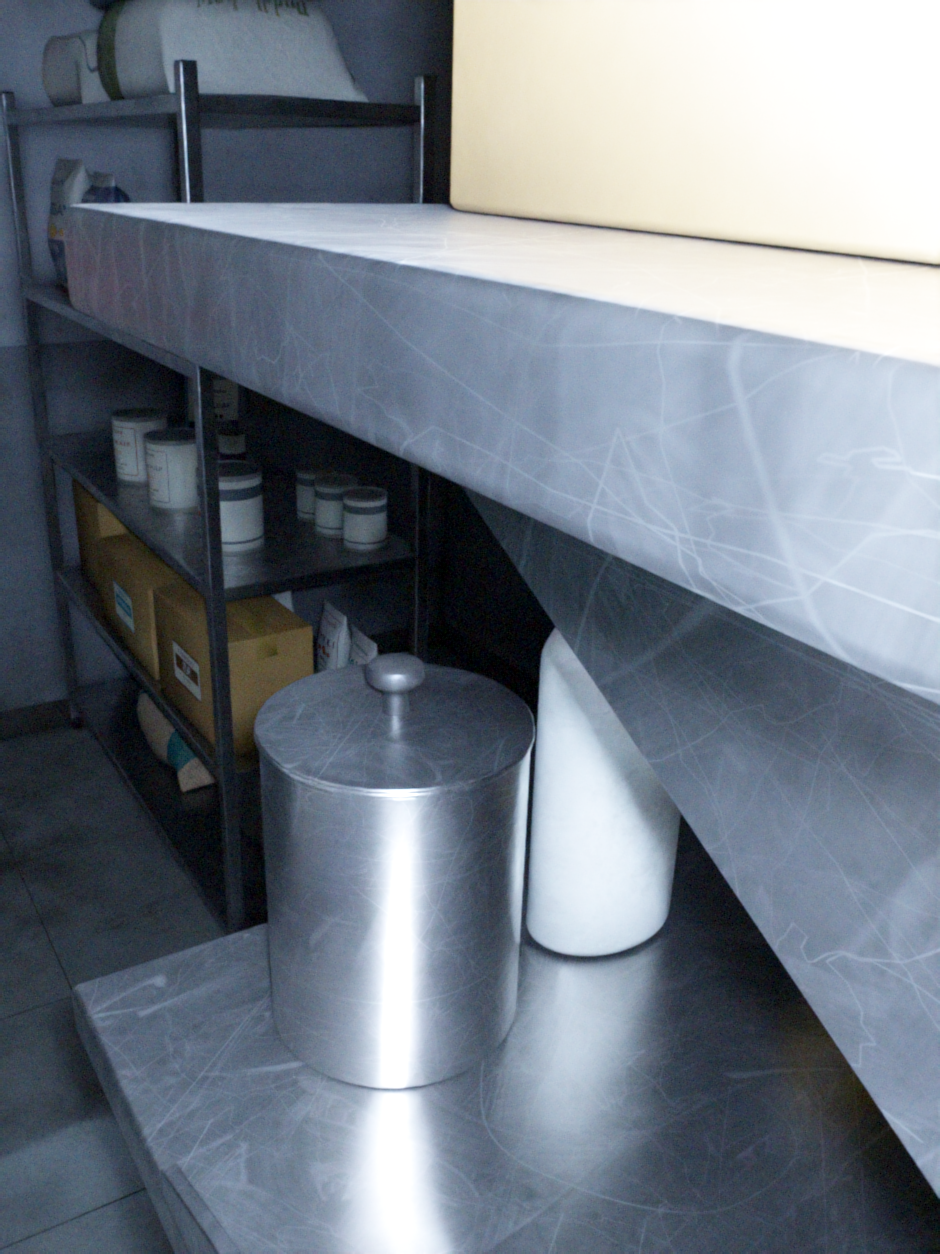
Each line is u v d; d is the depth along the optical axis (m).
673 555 0.131
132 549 3.004
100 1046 0.578
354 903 0.515
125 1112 0.541
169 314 0.268
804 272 0.183
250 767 2.437
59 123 2.870
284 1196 0.496
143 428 2.873
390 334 0.179
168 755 3.186
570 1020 0.606
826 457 0.110
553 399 0.145
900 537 0.104
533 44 0.297
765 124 0.233
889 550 0.105
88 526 3.326
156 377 3.535
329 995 0.541
